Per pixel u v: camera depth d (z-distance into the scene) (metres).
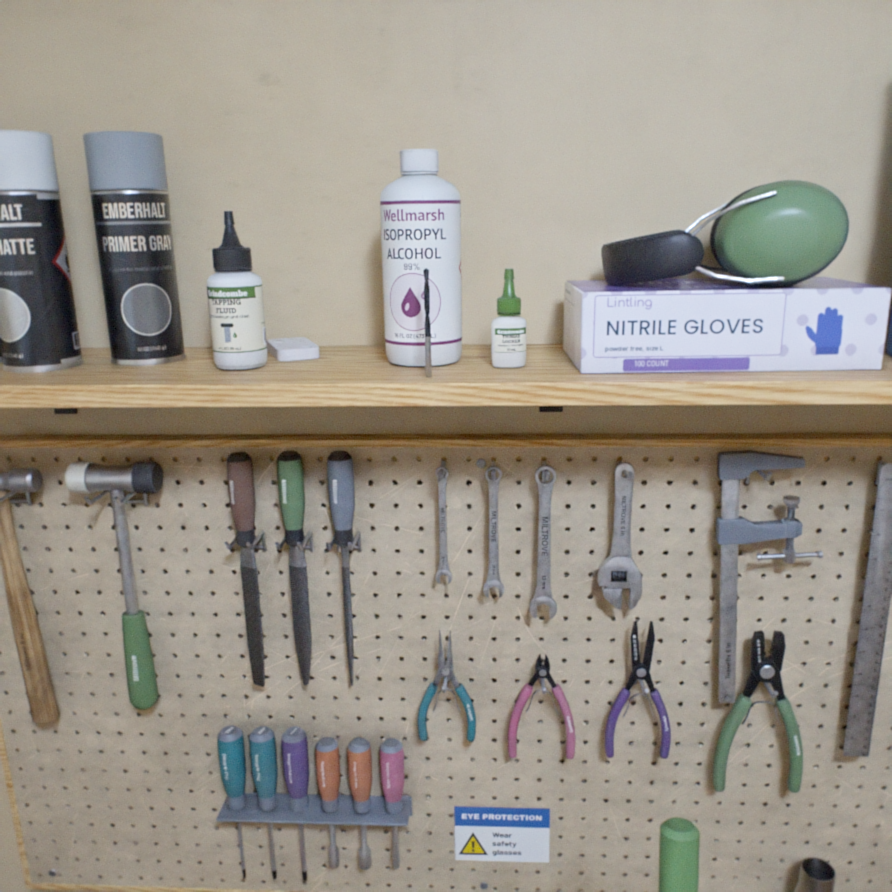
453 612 0.884
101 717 0.945
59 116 0.792
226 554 0.881
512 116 0.769
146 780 0.965
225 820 0.918
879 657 0.835
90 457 0.859
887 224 0.777
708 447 0.820
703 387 0.627
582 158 0.776
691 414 0.836
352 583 0.882
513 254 0.803
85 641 0.919
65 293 0.721
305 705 0.926
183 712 0.937
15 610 0.865
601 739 0.916
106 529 0.880
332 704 0.923
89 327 0.846
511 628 0.886
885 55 0.738
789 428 0.834
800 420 0.831
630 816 0.941
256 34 0.762
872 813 0.923
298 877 0.991
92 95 0.785
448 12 0.748
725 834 0.941
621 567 0.819
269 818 0.919
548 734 0.918
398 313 0.696
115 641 0.917
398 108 0.773
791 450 0.816
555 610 0.838
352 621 0.863
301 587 0.852
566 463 0.832
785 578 0.853
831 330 0.650
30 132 0.675
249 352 0.703
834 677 0.880
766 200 0.626
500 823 0.953
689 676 0.889
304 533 0.869
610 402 0.635
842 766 0.909
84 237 0.822
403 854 0.973
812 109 0.753
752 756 0.912
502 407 0.845
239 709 0.932
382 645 0.900
